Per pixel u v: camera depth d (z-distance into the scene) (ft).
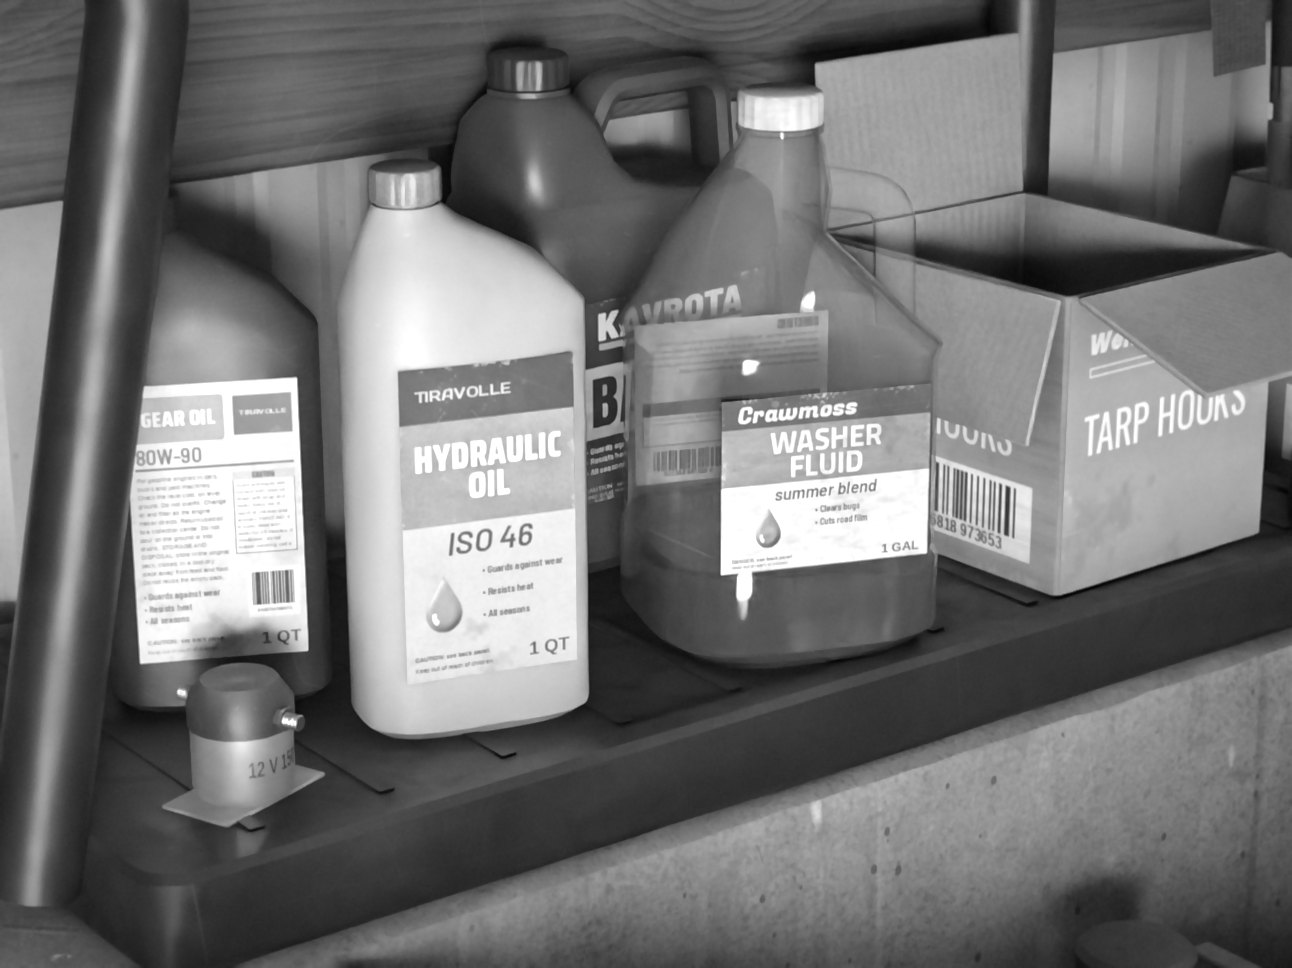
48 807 4.146
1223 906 5.665
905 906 5.129
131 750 4.707
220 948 4.319
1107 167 6.860
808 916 4.991
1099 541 5.380
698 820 4.845
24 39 5.021
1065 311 5.185
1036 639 5.208
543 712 4.785
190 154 5.266
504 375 4.583
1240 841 5.646
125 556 4.761
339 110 5.427
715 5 5.887
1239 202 6.423
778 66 6.023
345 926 4.465
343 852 4.410
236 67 5.277
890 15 6.169
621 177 5.332
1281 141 5.920
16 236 5.240
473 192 5.312
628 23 5.770
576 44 5.708
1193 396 5.447
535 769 4.613
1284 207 6.318
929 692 5.079
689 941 4.839
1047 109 6.214
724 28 5.915
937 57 5.766
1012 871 5.274
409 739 4.749
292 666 4.860
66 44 5.070
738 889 4.876
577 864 4.690
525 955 4.633
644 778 4.734
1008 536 5.409
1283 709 5.624
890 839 5.064
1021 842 5.269
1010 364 5.246
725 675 5.004
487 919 4.573
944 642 5.122
